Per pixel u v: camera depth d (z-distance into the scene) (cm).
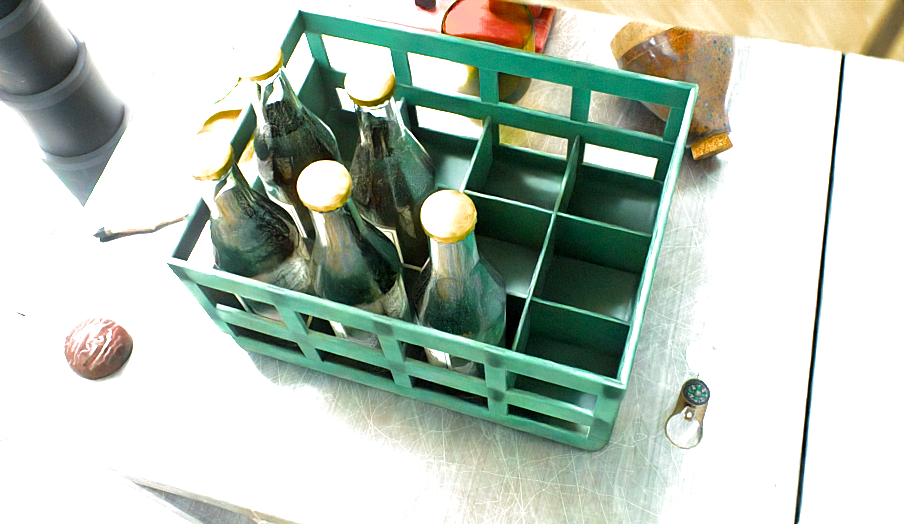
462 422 64.0
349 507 61.7
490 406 59.9
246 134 60.7
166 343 68.7
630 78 59.2
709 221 70.3
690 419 62.4
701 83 68.4
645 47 68.9
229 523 106.4
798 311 59.8
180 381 67.1
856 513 43.8
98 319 68.5
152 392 66.9
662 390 64.0
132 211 74.8
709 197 71.3
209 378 67.1
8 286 146.2
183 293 70.7
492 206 65.6
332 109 74.6
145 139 78.3
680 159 55.7
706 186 71.8
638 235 62.6
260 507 62.2
